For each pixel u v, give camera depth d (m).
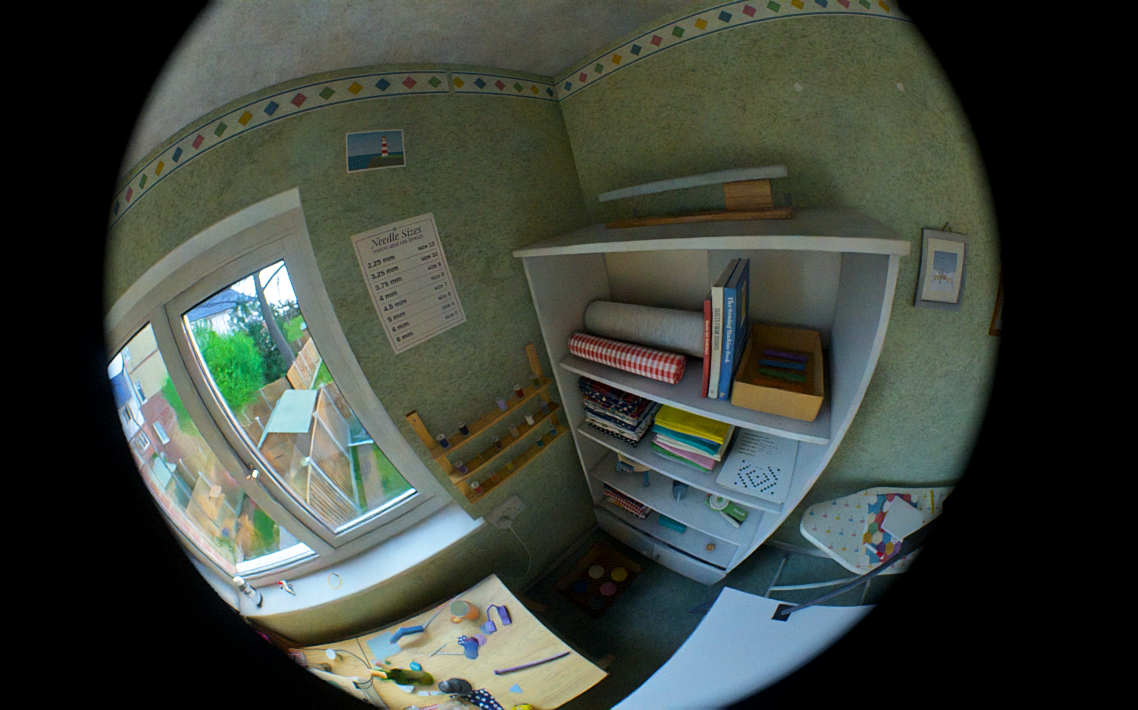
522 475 0.842
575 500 1.081
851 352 0.269
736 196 0.421
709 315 0.444
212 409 0.262
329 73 0.345
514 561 0.833
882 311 0.165
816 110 0.312
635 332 0.742
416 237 0.574
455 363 0.666
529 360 0.824
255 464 0.336
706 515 0.638
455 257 0.651
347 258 0.471
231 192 0.251
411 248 0.568
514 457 0.814
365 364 0.507
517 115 0.732
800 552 0.515
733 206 0.434
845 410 0.232
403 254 0.556
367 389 0.623
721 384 0.472
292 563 0.279
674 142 0.632
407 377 0.577
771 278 0.546
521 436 0.753
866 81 0.160
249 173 0.276
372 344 0.519
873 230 0.172
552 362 0.822
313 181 0.393
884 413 0.308
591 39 0.575
